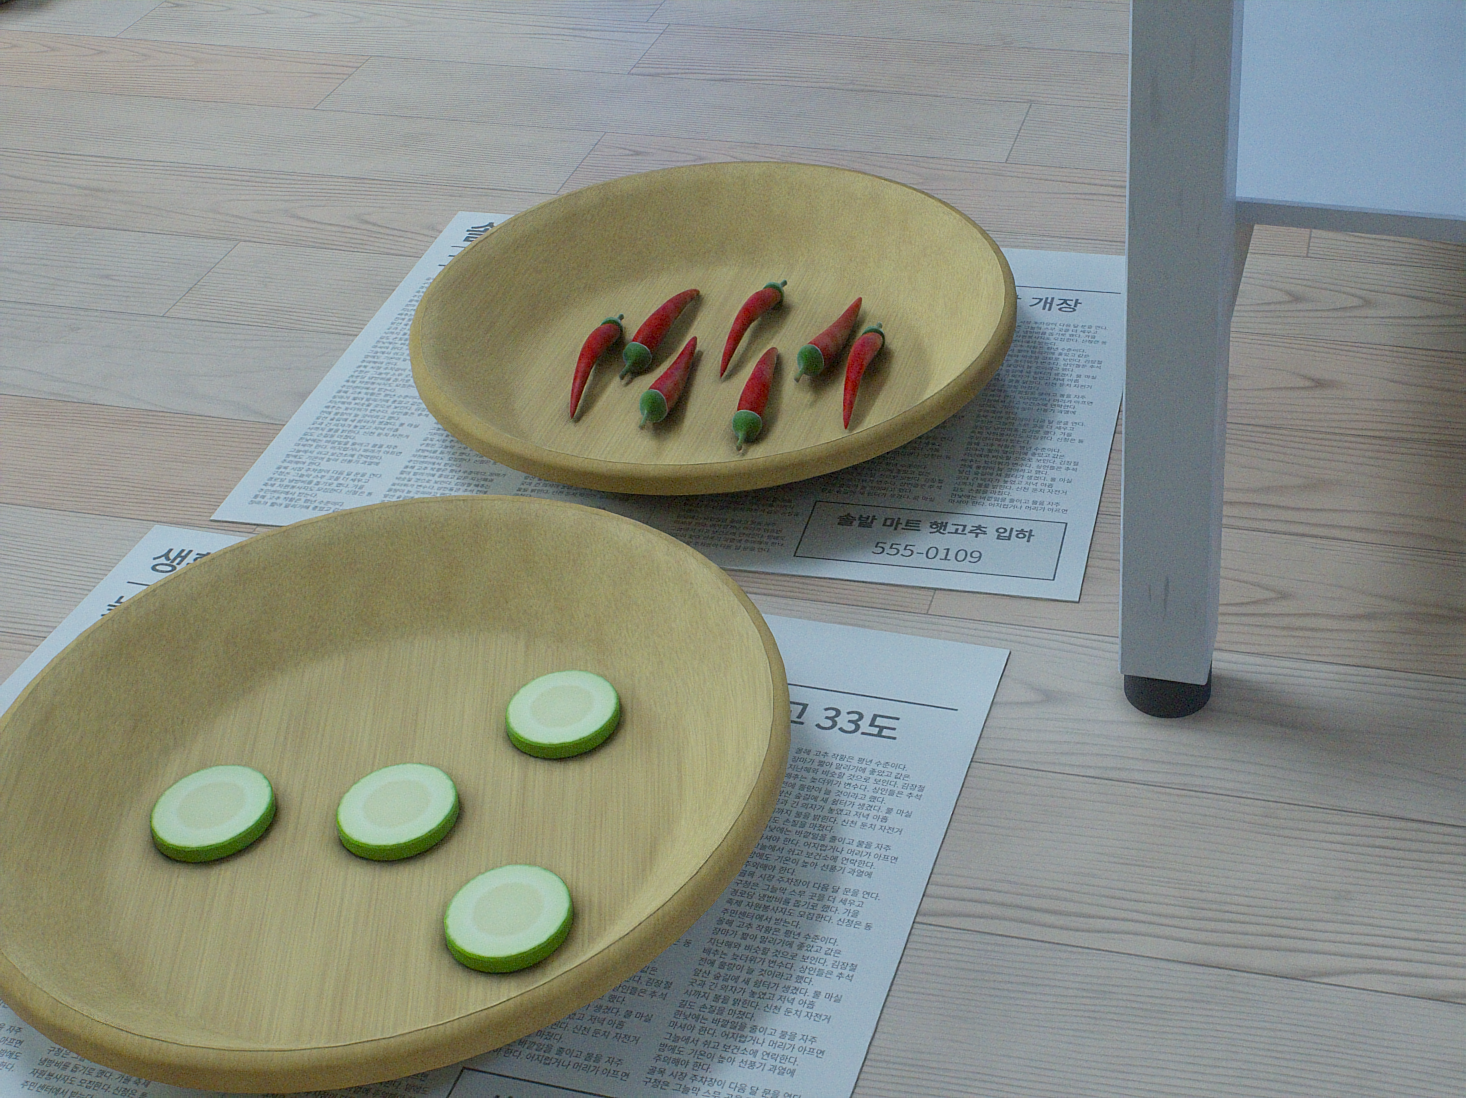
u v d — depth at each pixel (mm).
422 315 1366
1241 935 982
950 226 1465
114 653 1098
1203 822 1045
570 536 1175
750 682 1065
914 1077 917
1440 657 1147
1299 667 1142
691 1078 917
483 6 1968
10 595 1223
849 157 1682
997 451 1322
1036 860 1025
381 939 982
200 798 1051
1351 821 1043
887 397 1367
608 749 1089
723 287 1494
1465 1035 930
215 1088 863
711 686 1090
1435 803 1052
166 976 966
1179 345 1012
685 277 1508
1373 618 1176
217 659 1130
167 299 1513
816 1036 935
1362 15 1209
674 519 1268
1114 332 1441
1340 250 1534
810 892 1009
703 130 1730
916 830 1042
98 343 1462
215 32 1930
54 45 1912
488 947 964
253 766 1084
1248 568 1218
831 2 1957
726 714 1067
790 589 1211
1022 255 1535
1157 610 1081
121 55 1889
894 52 1856
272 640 1147
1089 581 1211
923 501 1278
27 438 1363
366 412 1377
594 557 1167
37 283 1537
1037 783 1071
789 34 1895
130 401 1398
